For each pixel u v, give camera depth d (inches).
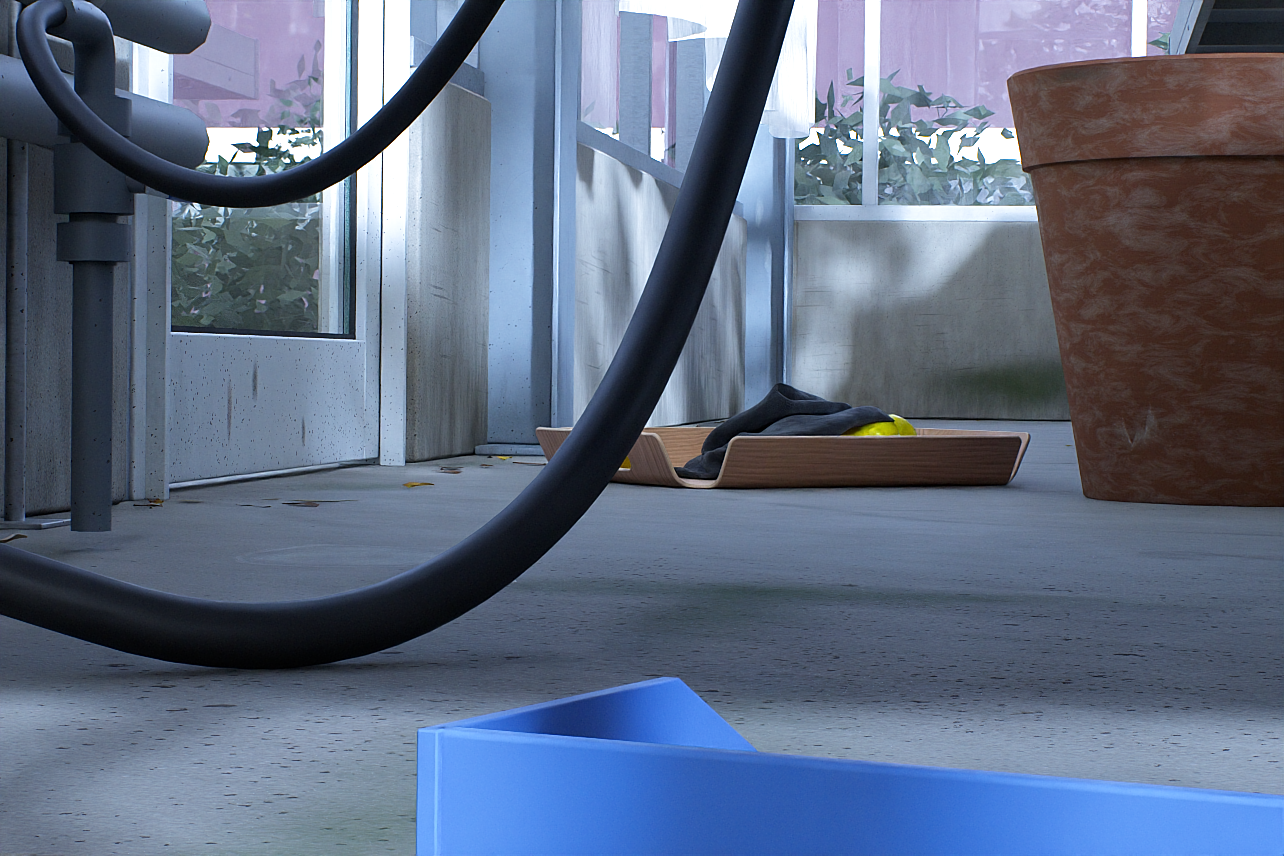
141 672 41.98
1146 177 97.51
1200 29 187.71
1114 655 46.32
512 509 45.35
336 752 33.66
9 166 77.43
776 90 199.54
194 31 85.66
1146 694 40.78
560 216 143.06
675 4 157.38
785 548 72.56
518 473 119.88
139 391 92.85
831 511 91.52
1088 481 102.70
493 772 13.85
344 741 34.64
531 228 145.37
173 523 80.18
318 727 35.94
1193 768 33.23
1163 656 46.25
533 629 49.56
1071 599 57.54
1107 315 99.68
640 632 49.26
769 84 51.61
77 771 31.85
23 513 77.79
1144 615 53.98
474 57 145.15
